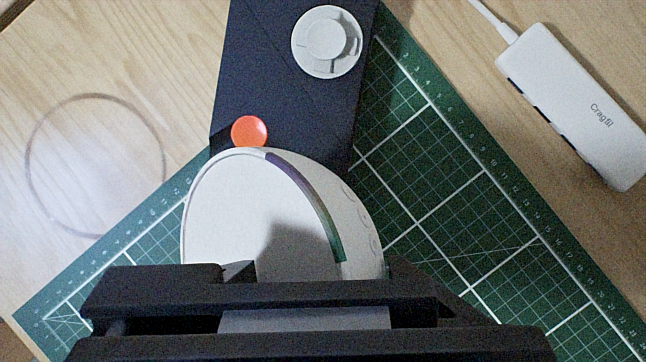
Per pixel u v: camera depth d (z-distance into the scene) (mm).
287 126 269
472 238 290
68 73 299
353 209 169
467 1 281
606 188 286
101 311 121
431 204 290
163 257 303
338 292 120
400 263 171
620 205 286
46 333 312
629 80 280
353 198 174
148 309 120
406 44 283
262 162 175
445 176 288
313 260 162
